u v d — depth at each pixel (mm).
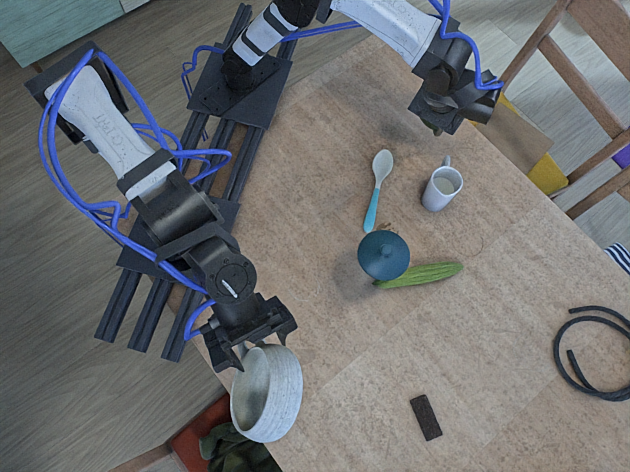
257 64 1098
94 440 1527
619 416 891
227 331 577
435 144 1089
